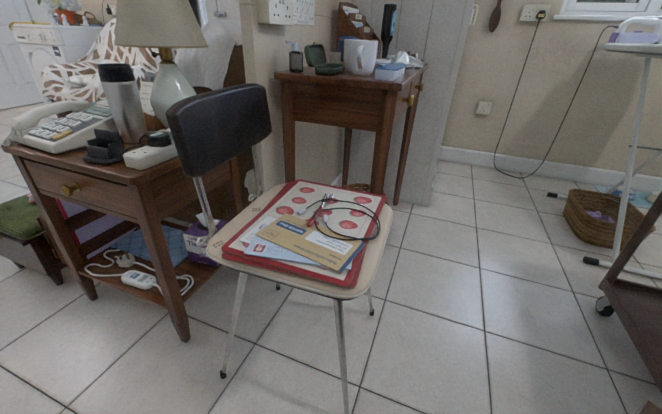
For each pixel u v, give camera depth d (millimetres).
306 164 1376
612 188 1729
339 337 689
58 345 947
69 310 1064
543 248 1484
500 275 1302
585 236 1525
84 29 2781
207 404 813
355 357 947
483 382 892
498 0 1907
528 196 1978
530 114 2159
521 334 1043
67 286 1161
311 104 959
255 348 962
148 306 1091
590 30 1850
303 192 861
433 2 1355
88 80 2398
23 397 812
